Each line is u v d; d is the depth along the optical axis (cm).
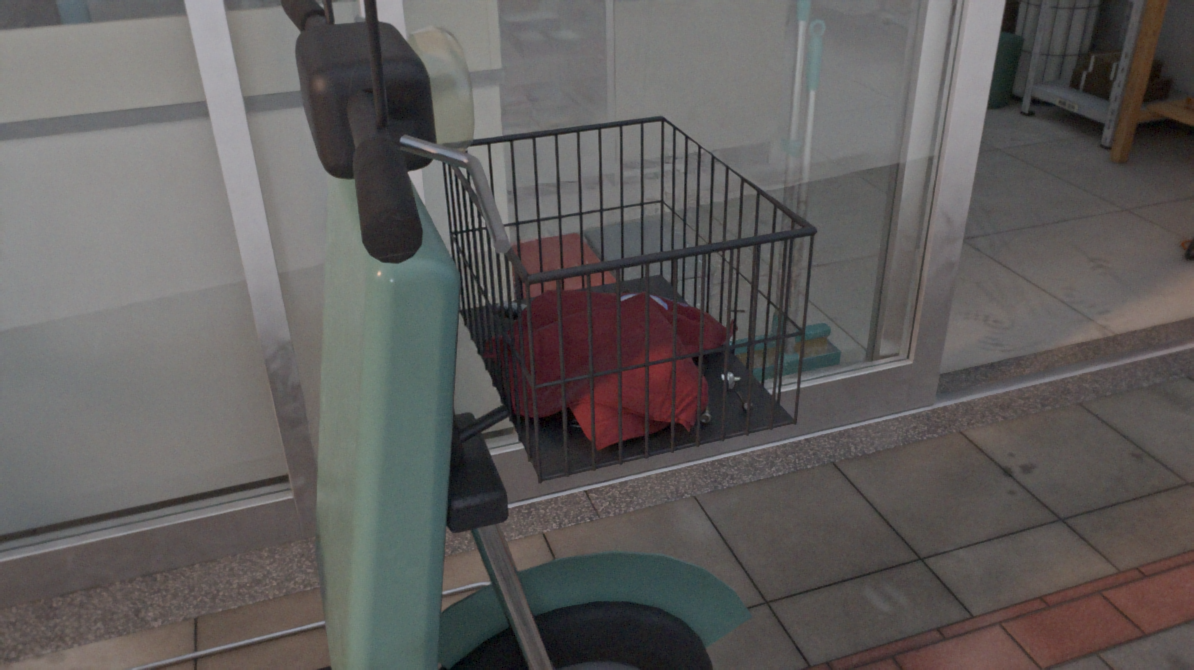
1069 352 236.7
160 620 167.6
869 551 178.8
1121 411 215.2
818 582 172.3
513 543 182.5
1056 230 297.2
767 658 158.0
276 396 169.1
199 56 140.5
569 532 184.8
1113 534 181.4
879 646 159.9
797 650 159.4
